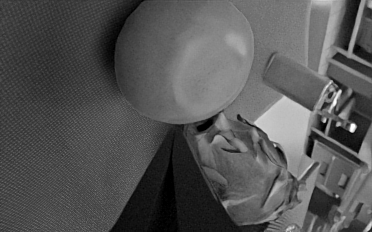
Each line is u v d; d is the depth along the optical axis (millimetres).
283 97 335
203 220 64
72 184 138
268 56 263
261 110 299
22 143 106
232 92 146
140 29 112
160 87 116
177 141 92
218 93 140
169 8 116
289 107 364
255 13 219
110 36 128
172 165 86
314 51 350
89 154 142
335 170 3772
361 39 3002
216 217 64
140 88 115
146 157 184
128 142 165
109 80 137
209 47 124
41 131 113
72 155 132
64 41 109
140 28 112
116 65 117
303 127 448
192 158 84
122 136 159
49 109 113
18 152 106
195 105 132
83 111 130
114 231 62
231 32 133
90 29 117
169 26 114
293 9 262
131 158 172
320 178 4060
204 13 122
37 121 110
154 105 120
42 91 107
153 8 116
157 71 114
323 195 4859
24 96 101
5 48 88
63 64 112
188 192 72
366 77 2937
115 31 129
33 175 115
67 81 117
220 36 127
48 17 99
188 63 120
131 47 112
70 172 134
